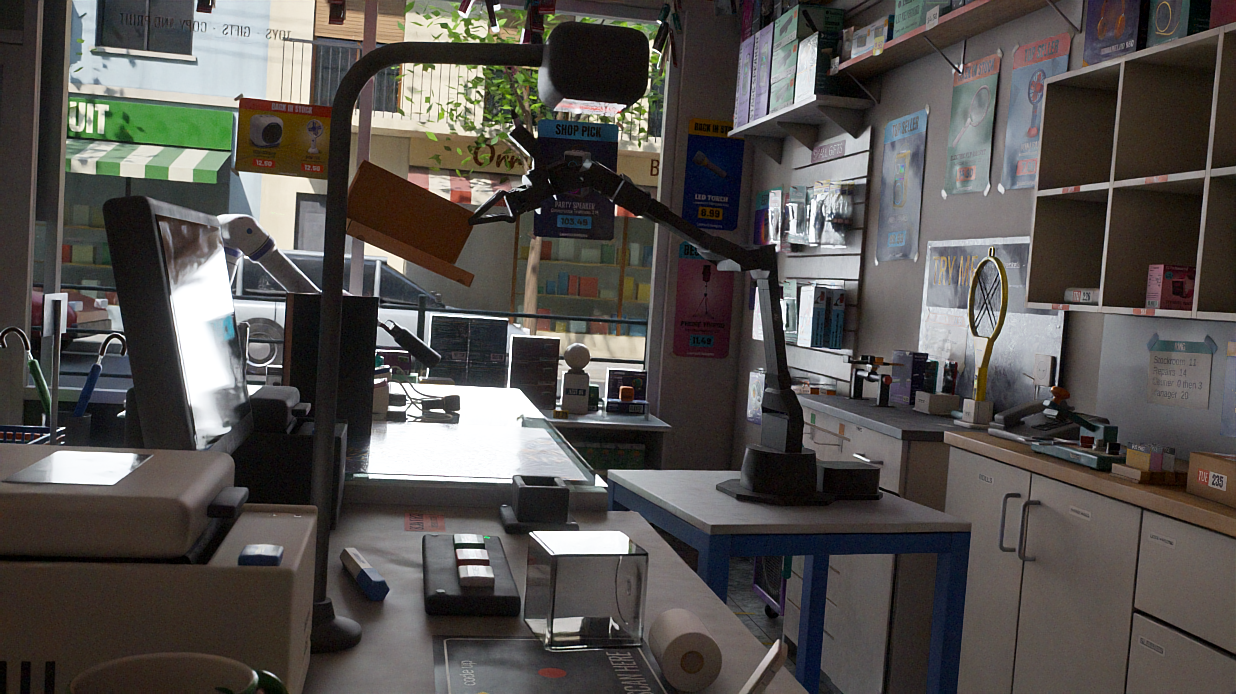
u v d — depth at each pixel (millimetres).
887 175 4279
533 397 5753
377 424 1870
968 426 3120
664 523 1923
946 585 1908
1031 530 2448
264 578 628
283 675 633
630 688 817
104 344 5284
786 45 4866
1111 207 2436
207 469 714
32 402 5505
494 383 5725
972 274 3559
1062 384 3073
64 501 609
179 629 621
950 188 3769
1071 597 2290
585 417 5547
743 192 5989
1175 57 2350
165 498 622
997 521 2588
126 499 616
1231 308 2166
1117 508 2161
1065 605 2309
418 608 976
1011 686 2492
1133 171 2439
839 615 3352
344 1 5125
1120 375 2807
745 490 2014
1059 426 2673
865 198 4441
